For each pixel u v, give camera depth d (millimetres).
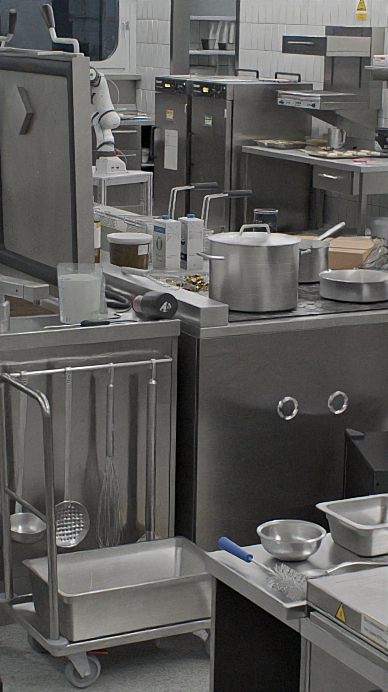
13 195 5442
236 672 2886
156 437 4930
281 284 5076
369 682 2403
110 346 4792
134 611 4426
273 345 4983
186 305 4914
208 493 4977
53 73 4949
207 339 4866
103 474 4867
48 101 5070
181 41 13713
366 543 2798
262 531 2820
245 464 5021
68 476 4738
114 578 4701
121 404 4849
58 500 4811
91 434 4820
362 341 5141
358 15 11151
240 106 11335
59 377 4732
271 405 5024
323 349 5075
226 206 11445
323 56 11601
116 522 4922
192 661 4580
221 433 4956
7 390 4660
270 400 5018
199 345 4859
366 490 4750
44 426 4143
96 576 4673
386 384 5221
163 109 12164
